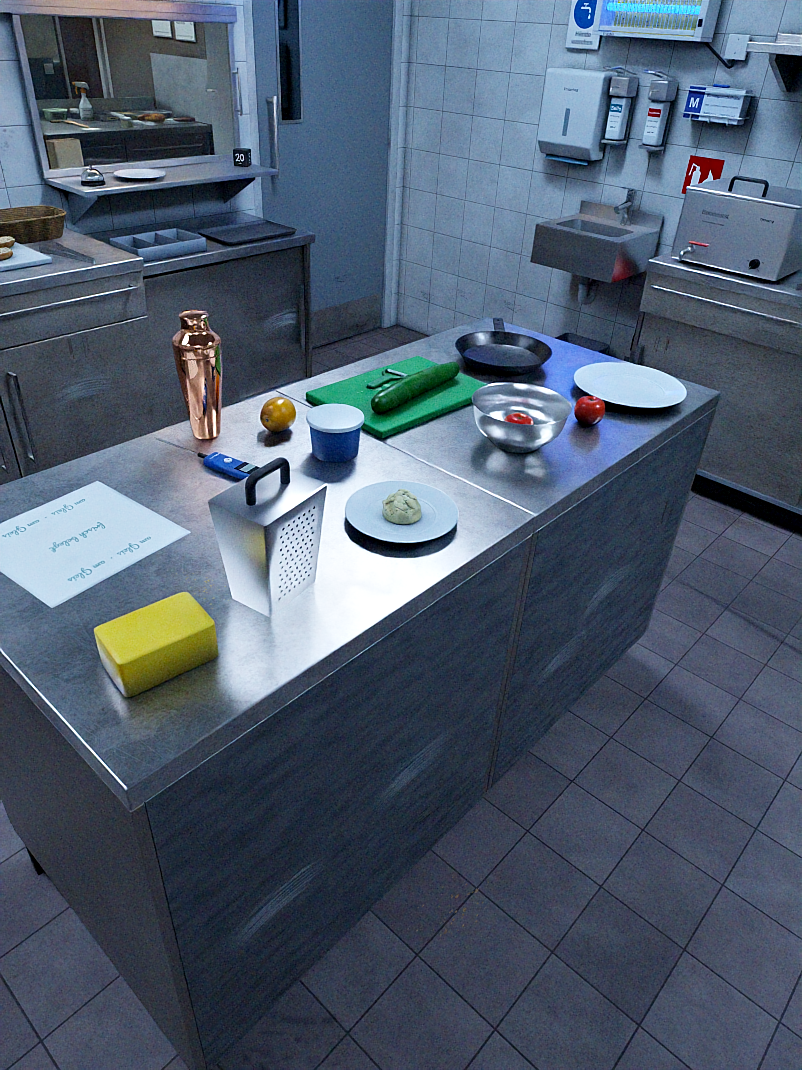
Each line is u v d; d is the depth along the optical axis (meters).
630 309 3.636
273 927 1.229
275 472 1.065
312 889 1.279
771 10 2.802
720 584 2.645
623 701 2.161
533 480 1.423
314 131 3.693
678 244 2.793
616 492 1.572
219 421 1.487
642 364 3.070
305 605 1.091
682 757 2.004
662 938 1.601
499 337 1.999
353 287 4.331
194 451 1.452
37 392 2.472
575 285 3.784
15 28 2.574
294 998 1.468
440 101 3.894
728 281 2.681
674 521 1.989
